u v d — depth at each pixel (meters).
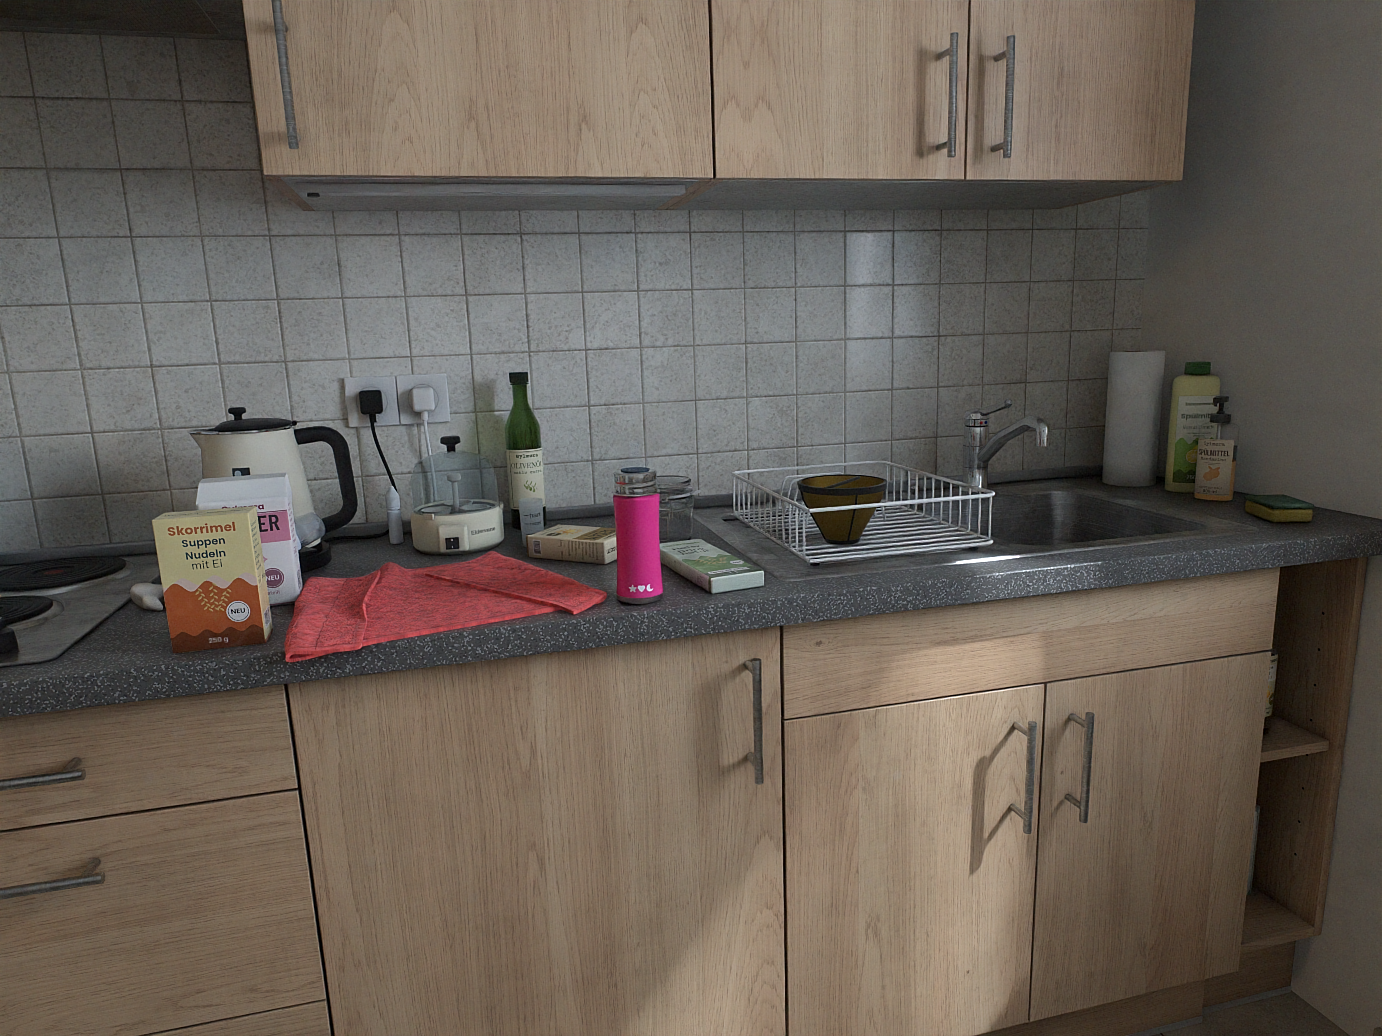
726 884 1.220
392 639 1.005
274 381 1.489
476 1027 1.168
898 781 1.258
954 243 1.741
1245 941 1.544
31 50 1.323
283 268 1.460
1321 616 1.510
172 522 0.959
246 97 1.402
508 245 1.539
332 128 1.153
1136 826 1.382
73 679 0.933
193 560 0.972
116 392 1.435
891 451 1.792
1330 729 1.511
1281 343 1.565
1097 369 1.874
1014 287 1.791
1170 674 1.342
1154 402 1.728
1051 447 1.882
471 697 1.082
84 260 1.390
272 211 1.441
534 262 1.555
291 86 1.099
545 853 1.145
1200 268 1.720
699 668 1.149
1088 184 1.468
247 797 1.041
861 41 1.300
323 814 1.065
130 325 1.422
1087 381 1.873
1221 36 1.631
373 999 1.125
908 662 1.225
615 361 1.622
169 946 1.049
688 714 1.158
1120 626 1.302
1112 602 1.290
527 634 1.045
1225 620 1.348
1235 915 1.471
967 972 1.354
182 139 1.392
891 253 1.713
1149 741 1.356
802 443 1.742
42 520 1.443
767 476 1.737
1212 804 1.412
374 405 1.503
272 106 1.132
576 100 1.219
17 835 0.985
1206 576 1.323
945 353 1.781
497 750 1.103
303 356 1.493
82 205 1.376
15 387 1.399
